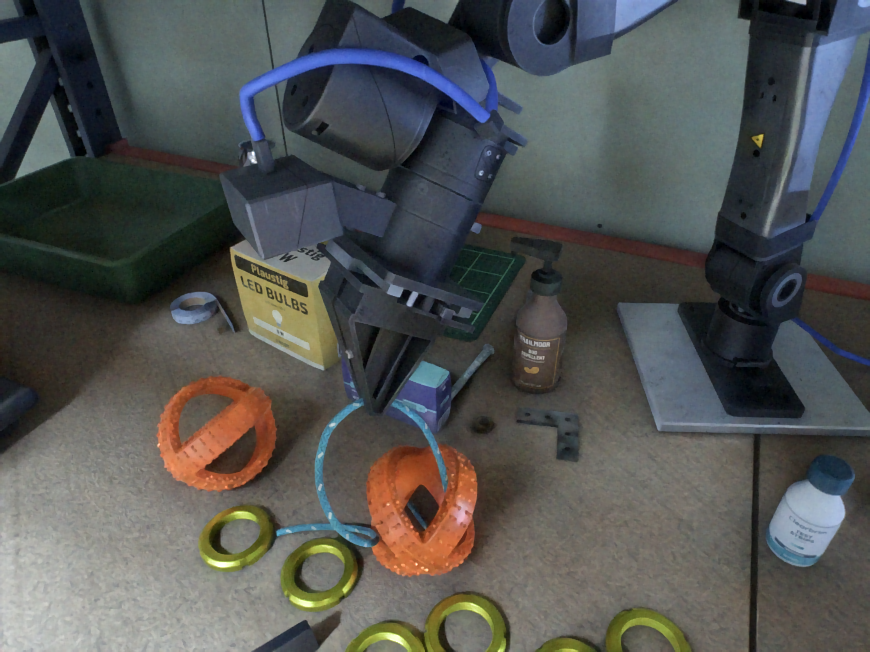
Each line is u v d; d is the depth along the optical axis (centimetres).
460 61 32.4
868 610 44.8
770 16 45.1
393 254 35.9
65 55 110.2
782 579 46.8
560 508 52.1
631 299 78.9
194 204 96.3
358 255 36.2
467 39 32.6
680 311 73.3
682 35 79.6
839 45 44.2
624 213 95.8
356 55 28.7
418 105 32.0
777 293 56.6
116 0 113.3
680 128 85.8
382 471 44.8
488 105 33.8
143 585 46.3
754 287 56.8
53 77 111.4
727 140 84.2
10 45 131.1
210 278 82.8
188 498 52.9
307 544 48.2
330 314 39.7
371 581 46.6
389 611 44.6
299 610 44.7
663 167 89.6
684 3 77.6
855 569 47.5
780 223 52.9
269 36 104.4
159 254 77.8
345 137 31.5
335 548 47.9
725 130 83.6
